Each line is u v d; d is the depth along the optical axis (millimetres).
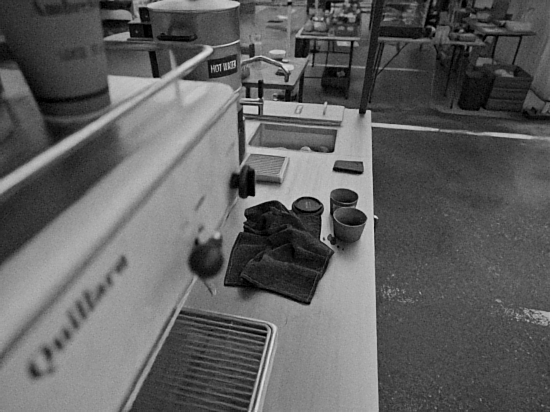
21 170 167
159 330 296
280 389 638
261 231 963
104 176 239
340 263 897
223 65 1036
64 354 186
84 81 305
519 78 4124
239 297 809
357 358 687
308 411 607
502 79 4179
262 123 1636
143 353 272
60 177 238
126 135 293
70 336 188
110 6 7629
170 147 288
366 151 1402
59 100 305
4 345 152
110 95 342
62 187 228
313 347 706
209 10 939
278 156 1315
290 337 725
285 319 760
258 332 649
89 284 199
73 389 197
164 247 284
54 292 176
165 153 280
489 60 5186
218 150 380
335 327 744
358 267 885
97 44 304
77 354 196
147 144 279
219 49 1006
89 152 268
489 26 4806
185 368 607
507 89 4213
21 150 271
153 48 402
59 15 270
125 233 227
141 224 245
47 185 230
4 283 164
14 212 206
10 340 154
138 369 269
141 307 260
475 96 4273
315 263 883
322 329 740
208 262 264
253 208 1020
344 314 770
